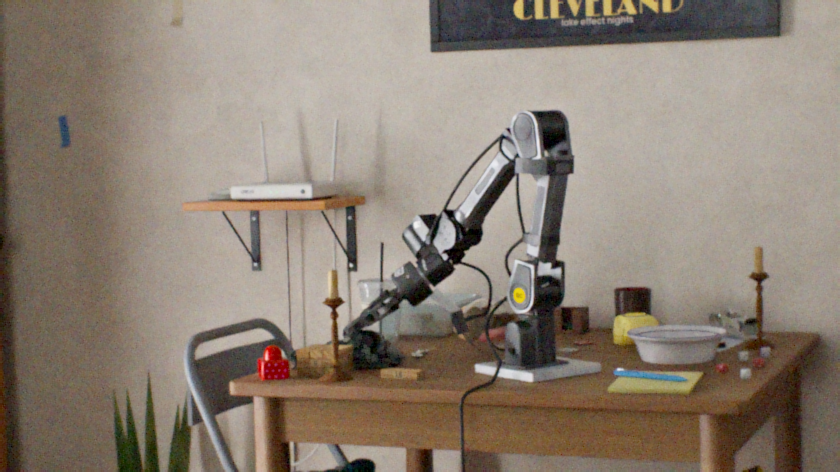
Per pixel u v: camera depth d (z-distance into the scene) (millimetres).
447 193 3547
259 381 2820
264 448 2847
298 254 3690
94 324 3905
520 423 2675
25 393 3993
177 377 3831
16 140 3947
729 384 2648
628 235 3405
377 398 2721
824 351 3274
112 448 3912
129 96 3822
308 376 2860
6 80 3945
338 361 2813
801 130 3258
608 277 3428
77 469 3953
